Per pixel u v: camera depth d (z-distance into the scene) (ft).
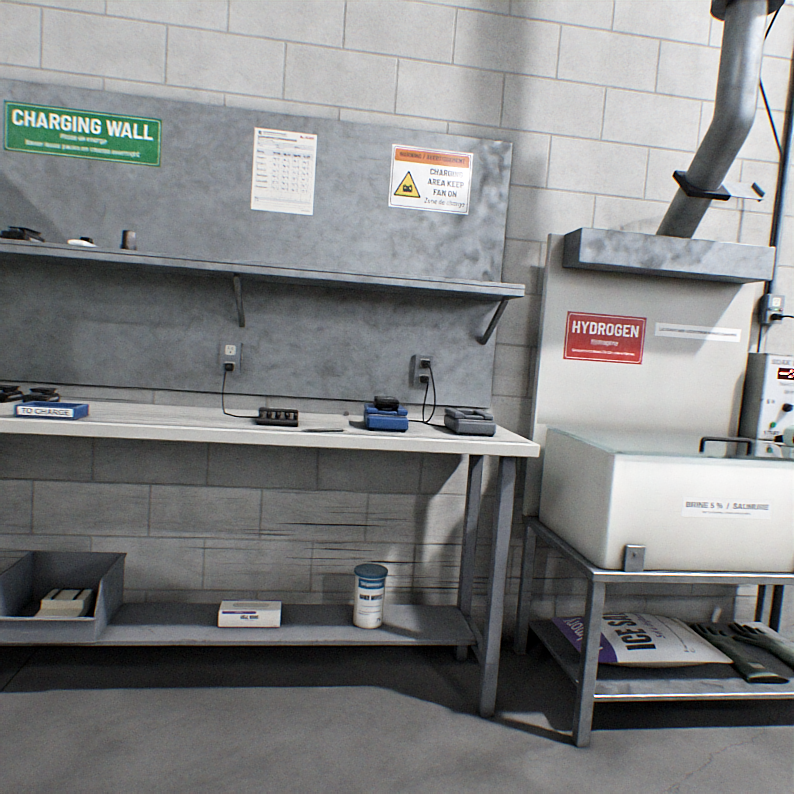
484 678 6.551
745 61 6.271
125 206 7.078
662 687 6.571
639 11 7.768
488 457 8.063
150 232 7.144
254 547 7.742
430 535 8.055
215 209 7.220
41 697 6.385
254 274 6.550
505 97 7.636
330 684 7.009
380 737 6.133
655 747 6.289
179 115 7.065
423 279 6.727
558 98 7.731
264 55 7.192
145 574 7.583
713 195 6.851
